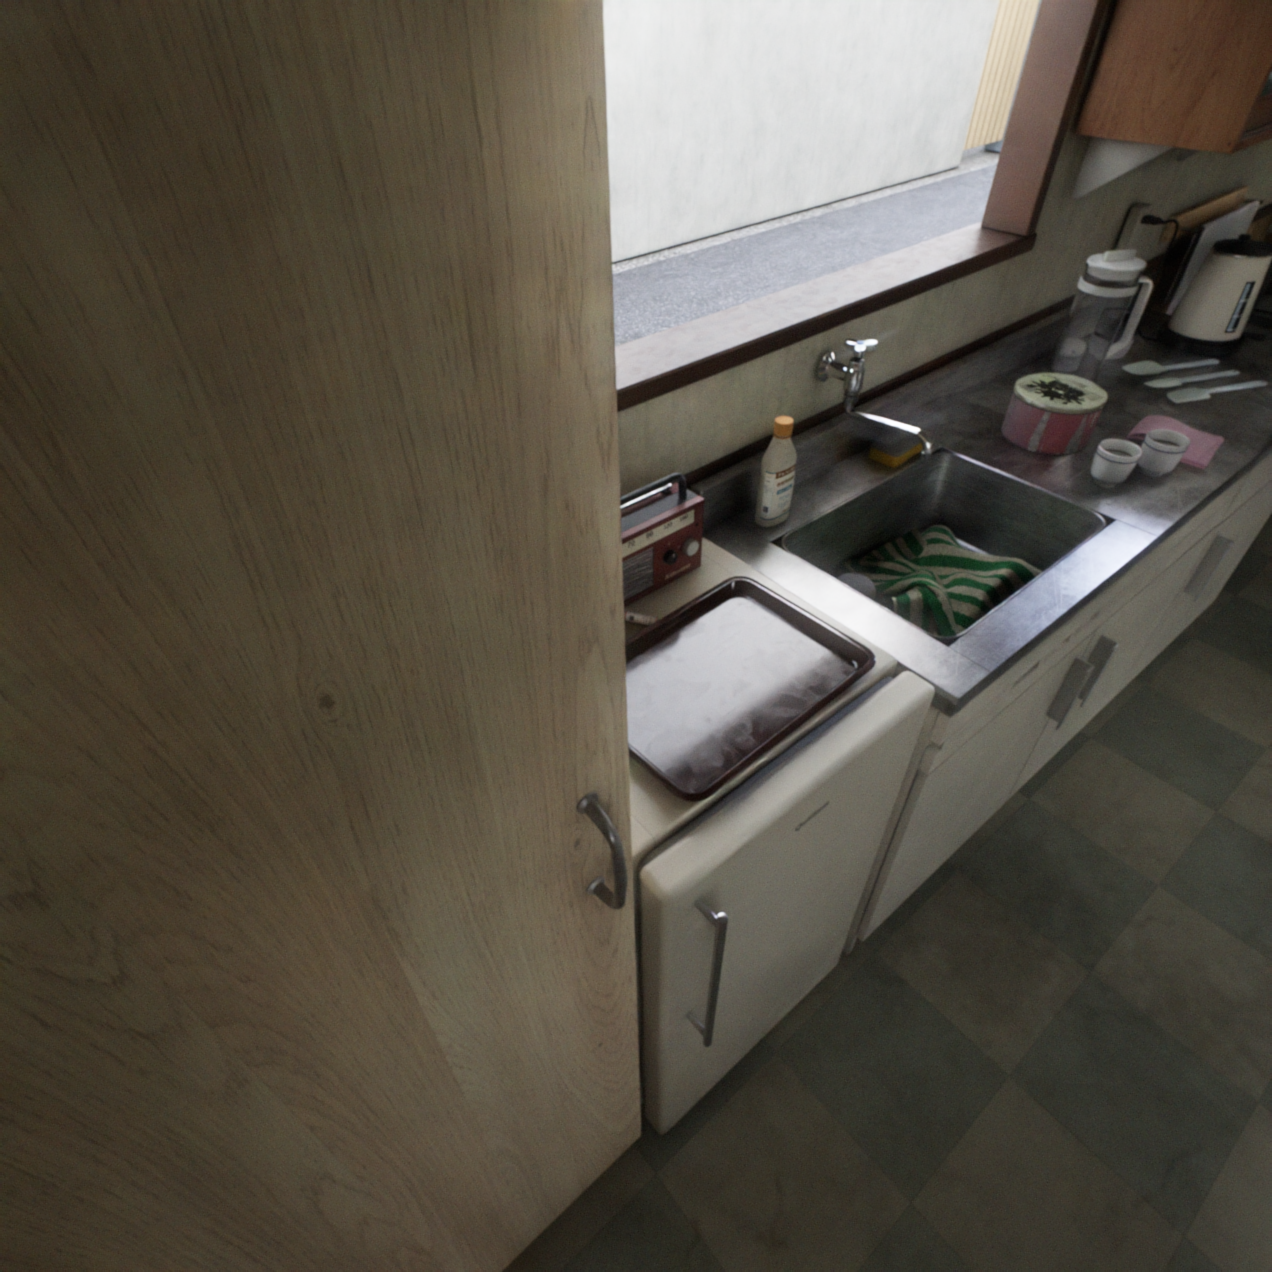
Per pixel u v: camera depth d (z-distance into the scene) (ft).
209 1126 1.702
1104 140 5.039
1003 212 5.268
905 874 4.799
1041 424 4.925
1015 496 4.868
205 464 0.977
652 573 3.711
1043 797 6.205
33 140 0.733
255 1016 1.607
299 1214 2.183
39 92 0.719
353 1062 1.949
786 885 3.376
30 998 1.228
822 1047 4.842
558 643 1.609
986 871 5.726
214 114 0.806
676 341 4.022
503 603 1.444
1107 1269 4.042
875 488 4.811
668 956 2.882
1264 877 5.664
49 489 0.884
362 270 0.977
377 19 0.854
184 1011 1.465
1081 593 3.983
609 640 1.719
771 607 3.655
